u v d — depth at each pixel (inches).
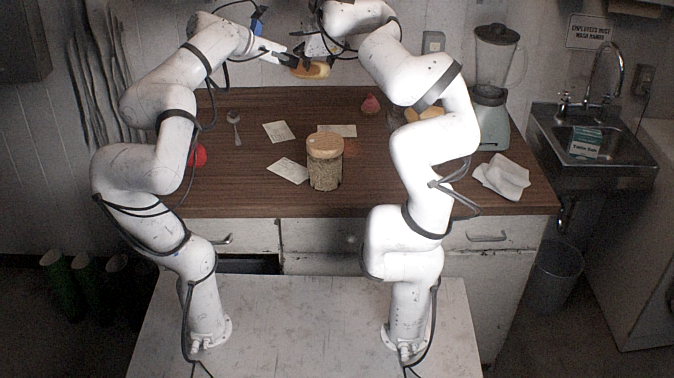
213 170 60.64
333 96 72.31
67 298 80.52
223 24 41.53
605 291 84.41
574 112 74.12
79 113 73.96
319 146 54.29
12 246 90.89
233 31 41.94
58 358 78.17
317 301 53.82
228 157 62.79
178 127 33.82
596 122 72.82
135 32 66.63
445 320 51.62
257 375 46.56
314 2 49.19
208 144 65.19
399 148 34.60
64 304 80.97
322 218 56.93
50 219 86.71
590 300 88.24
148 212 36.05
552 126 71.45
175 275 56.57
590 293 89.59
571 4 64.41
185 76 38.23
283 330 50.79
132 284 78.80
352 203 55.72
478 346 72.05
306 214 55.74
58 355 78.66
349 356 48.33
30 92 71.34
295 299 54.03
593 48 68.10
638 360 76.90
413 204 37.15
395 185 58.26
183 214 55.58
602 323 83.86
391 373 46.74
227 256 91.12
